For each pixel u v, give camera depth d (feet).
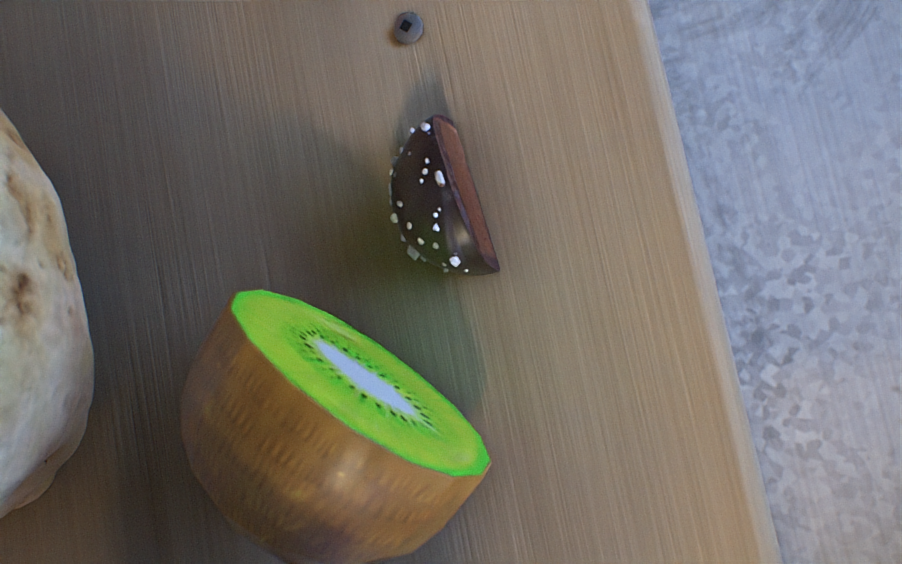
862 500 3.069
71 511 0.688
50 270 0.535
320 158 0.644
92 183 0.705
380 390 0.516
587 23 0.590
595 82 0.585
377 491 0.442
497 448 0.587
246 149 0.664
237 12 0.675
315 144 0.646
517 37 0.604
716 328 0.553
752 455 0.545
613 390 0.566
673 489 0.551
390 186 0.590
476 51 0.613
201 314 0.665
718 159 3.304
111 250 0.694
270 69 0.662
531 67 0.600
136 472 0.672
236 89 0.670
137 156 0.694
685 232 0.561
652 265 0.565
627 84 0.578
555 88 0.593
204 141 0.676
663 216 0.565
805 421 3.144
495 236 0.598
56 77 0.724
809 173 3.202
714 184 3.302
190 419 0.472
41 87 0.728
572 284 0.580
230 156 0.667
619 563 0.557
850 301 3.128
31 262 0.521
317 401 0.435
